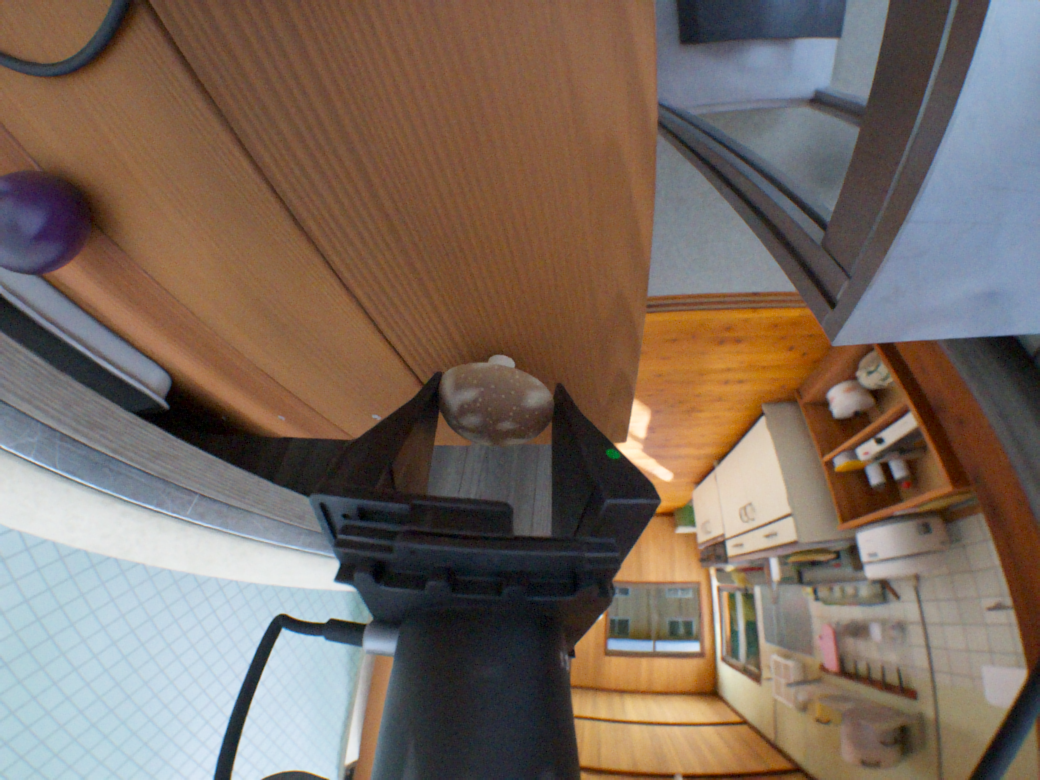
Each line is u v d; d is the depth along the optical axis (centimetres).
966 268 7.8
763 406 146.1
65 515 12.9
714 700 233.0
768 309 96.4
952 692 43.0
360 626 8.3
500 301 12.9
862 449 90.2
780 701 139.9
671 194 71.0
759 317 100.4
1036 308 7.1
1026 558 23.8
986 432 37.5
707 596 313.2
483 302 13.1
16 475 9.8
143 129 6.0
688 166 63.8
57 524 12.1
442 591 7.1
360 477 8.4
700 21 26.9
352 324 15.1
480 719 5.2
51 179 5.4
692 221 76.2
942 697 45.7
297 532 33.7
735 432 177.8
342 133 7.3
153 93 5.1
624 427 21.5
